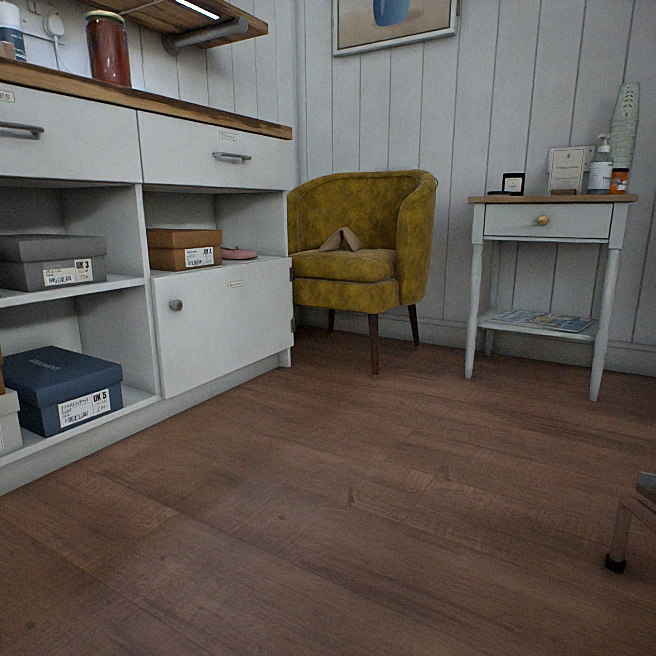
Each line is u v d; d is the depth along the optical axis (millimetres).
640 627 671
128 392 1274
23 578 764
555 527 882
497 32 1703
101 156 1019
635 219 1606
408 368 1758
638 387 1565
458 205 1900
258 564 792
